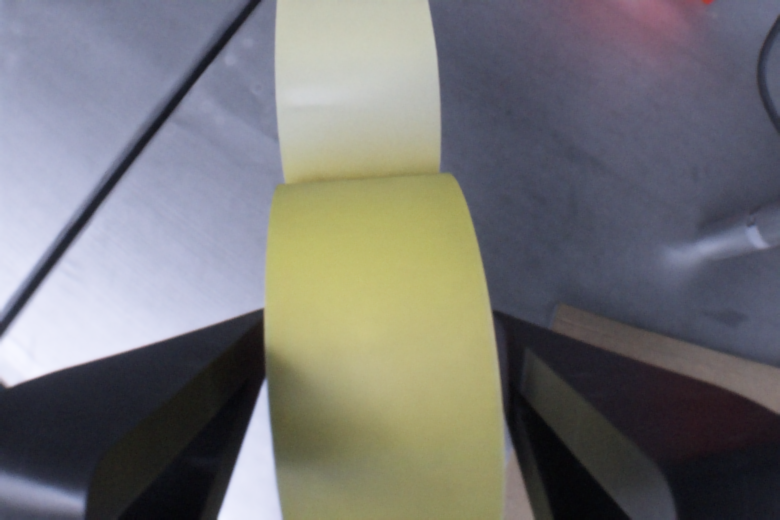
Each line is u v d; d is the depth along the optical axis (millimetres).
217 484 93
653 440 63
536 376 97
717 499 53
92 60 304
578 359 94
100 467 58
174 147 288
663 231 281
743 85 316
